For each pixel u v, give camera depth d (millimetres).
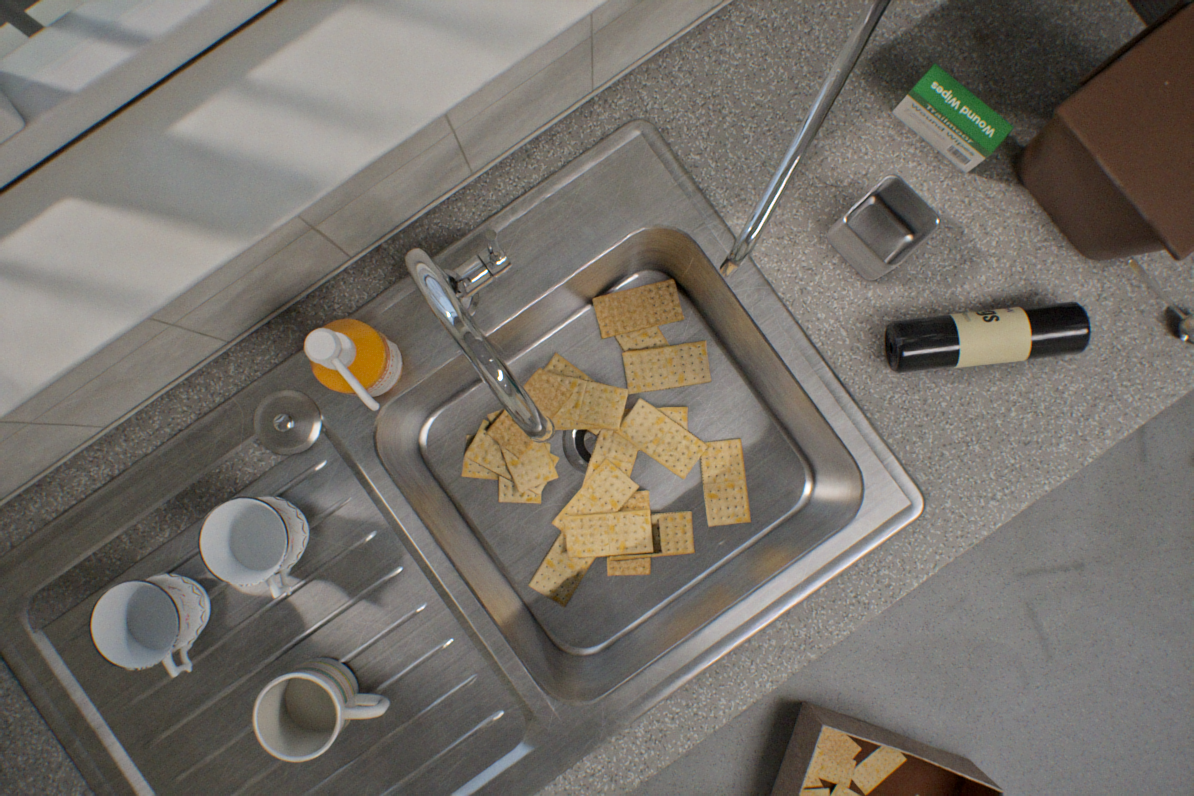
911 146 1139
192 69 885
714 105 1140
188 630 1055
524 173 1136
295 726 1092
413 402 1188
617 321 1290
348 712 1028
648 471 1291
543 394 1270
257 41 886
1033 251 1134
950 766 1849
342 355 959
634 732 1108
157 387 1108
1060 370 1127
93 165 881
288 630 1116
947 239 1134
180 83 884
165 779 1108
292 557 1070
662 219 1132
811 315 1130
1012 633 2016
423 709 1111
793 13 1146
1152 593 2020
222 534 1052
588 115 1140
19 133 829
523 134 1122
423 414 1268
